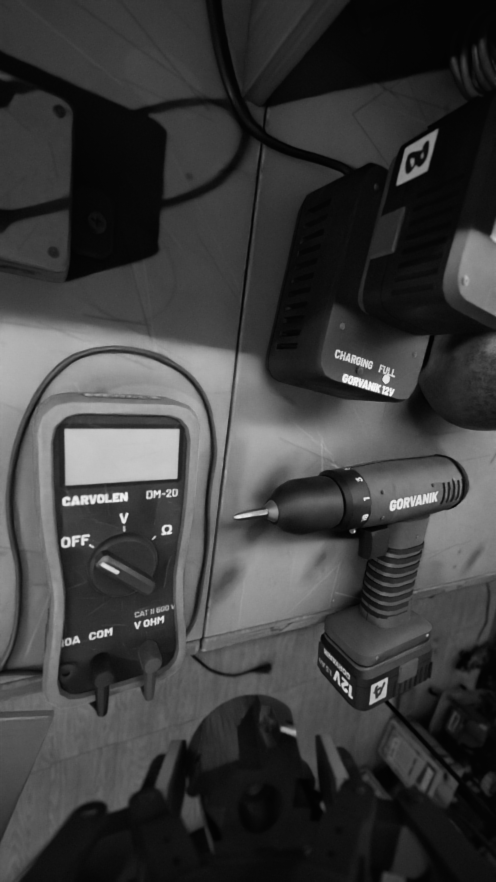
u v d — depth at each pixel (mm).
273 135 248
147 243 226
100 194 206
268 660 1456
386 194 215
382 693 328
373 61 269
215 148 233
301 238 253
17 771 443
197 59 218
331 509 276
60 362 216
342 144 272
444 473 330
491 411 290
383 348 243
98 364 228
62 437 189
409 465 322
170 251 233
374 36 266
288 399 296
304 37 187
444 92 304
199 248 241
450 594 1966
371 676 319
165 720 1290
